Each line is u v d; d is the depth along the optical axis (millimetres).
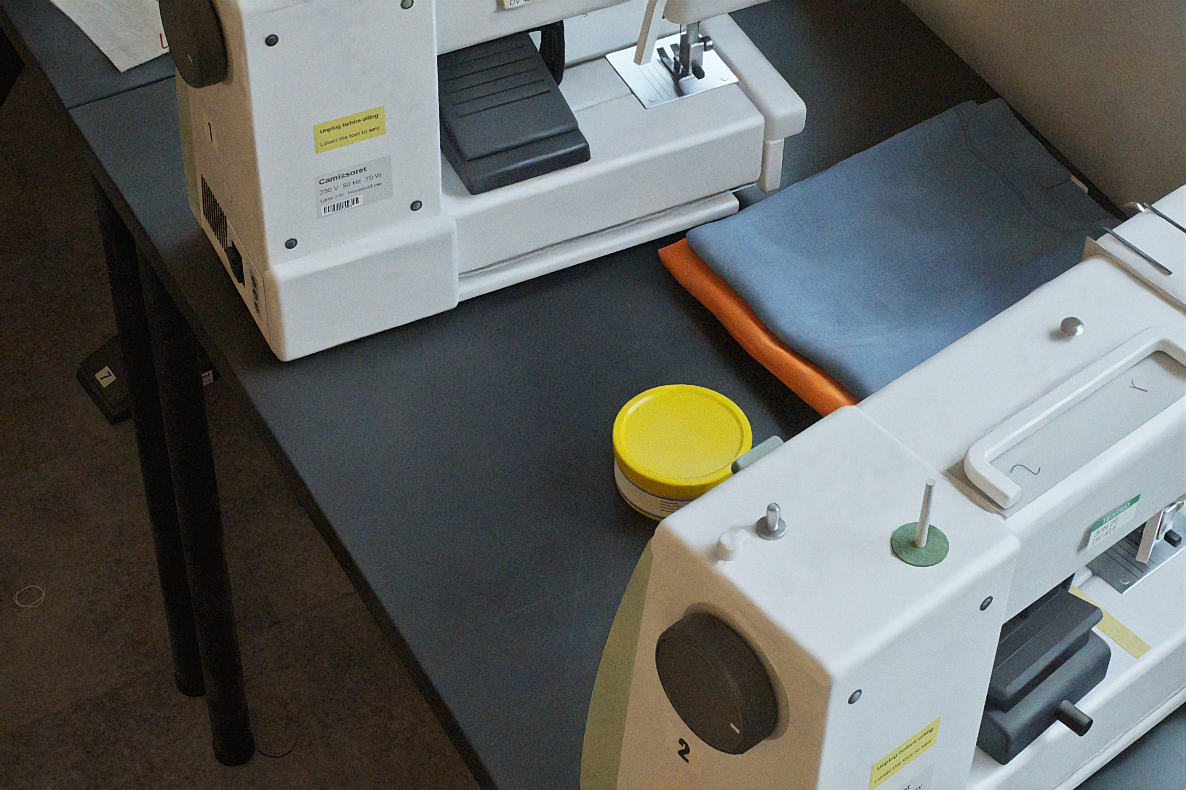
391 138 1474
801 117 1623
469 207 1542
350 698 2298
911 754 1151
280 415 1531
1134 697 1310
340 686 2308
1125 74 1694
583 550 1458
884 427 1141
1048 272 1580
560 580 1442
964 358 1174
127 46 1785
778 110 1615
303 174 1461
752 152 1624
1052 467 1125
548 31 1597
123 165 1695
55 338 2625
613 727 1236
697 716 1107
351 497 1484
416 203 1519
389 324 1566
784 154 1717
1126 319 1195
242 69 1392
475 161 1544
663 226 1637
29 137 2857
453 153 1549
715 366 1569
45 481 2481
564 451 1514
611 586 1439
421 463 1505
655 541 1107
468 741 1360
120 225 1871
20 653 2328
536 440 1520
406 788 2229
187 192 1641
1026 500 1110
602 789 1283
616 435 1471
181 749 2254
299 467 1501
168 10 1420
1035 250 1609
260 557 2417
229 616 2098
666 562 1108
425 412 1535
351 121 1450
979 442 1121
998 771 1247
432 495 1487
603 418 1535
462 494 1488
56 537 2430
